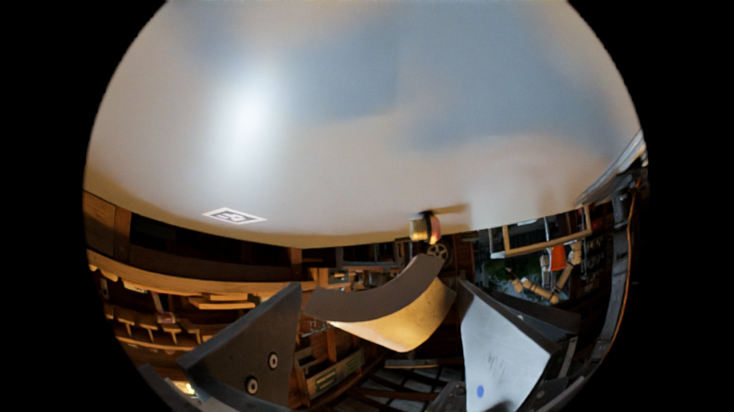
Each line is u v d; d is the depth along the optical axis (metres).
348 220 0.408
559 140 0.137
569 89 0.076
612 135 0.092
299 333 1.748
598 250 2.587
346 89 0.106
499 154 0.175
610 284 2.000
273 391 0.051
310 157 0.176
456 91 0.106
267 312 0.063
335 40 0.074
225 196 0.250
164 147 0.121
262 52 0.073
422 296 0.087
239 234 0.548
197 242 1.193
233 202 0.276
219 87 0.086
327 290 0.064
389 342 0.101
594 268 2.523
